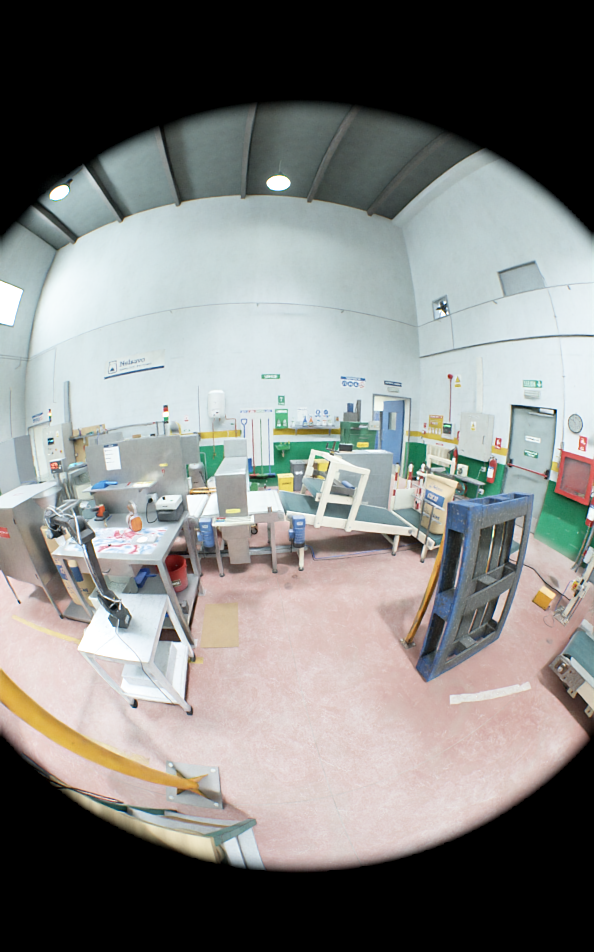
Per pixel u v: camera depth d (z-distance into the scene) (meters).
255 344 4.352
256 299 4.026
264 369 4.551
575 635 0.608
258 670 1.268
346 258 3.952
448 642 1.004
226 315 4.027
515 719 0.473
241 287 3.866
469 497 4.083
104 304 3.180
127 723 0.638
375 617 1.729
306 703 1.028
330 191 2.692
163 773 0.288
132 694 0.751
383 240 3.824
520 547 1.081
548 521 2.246
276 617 1.775
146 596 1.063
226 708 0.954
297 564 2.527
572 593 1.215
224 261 3.548
